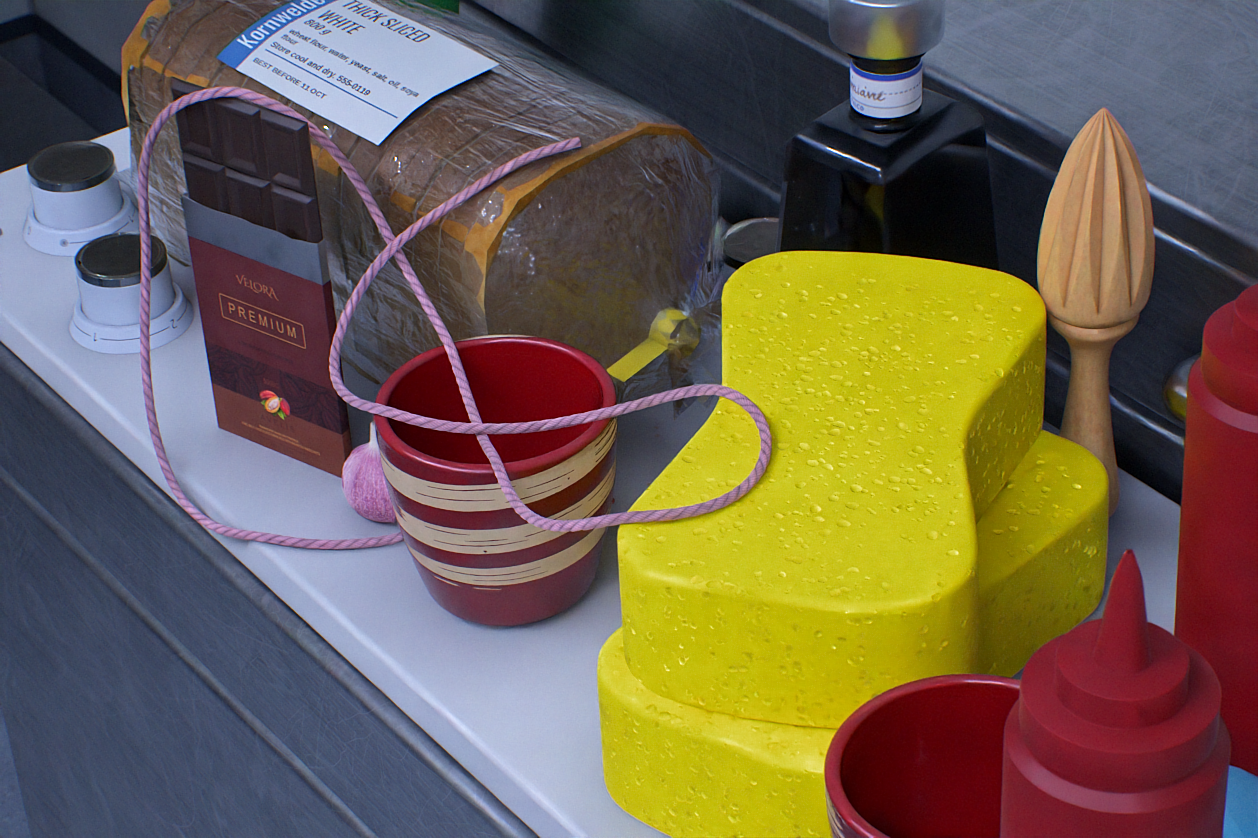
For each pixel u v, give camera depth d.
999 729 0.851
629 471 1.070
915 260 0.996
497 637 0.993
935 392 0.930
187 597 1.108
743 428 0.918
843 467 0.899
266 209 1.021
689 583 0.855
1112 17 1.103
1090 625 0.705
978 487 0.942
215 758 1.169
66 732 1.329
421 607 1.009
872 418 0.919
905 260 0.996
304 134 0.991
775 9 1.142
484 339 1.004
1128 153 0.946
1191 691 0.698
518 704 0.964
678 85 1.222
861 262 0.996
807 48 1.135
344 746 1.032
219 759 1.165
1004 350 0.947
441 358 1.001
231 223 1.036
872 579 0.852
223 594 1.074
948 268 0.991
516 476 0.943
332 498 1.064
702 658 0.869
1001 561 0.936
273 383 1.068
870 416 0.920
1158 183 1.001
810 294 0.981
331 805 1.081
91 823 1.354
